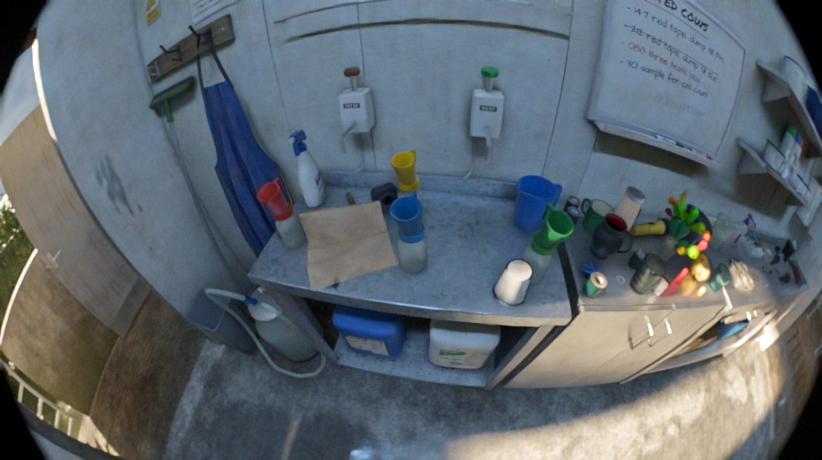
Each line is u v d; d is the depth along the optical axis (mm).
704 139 473
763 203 456
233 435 929
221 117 719
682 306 478
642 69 437
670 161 595
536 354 773
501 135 713
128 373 1004
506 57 553
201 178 1048
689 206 598
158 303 1515
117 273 1214
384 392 1191
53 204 544
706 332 873
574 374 891
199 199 1164
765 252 501
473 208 813
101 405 685
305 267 667
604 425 896
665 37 338
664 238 670
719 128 415
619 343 649
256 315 1030
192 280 1136
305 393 1171
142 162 752
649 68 425
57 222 596
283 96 720
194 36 526
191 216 1117
